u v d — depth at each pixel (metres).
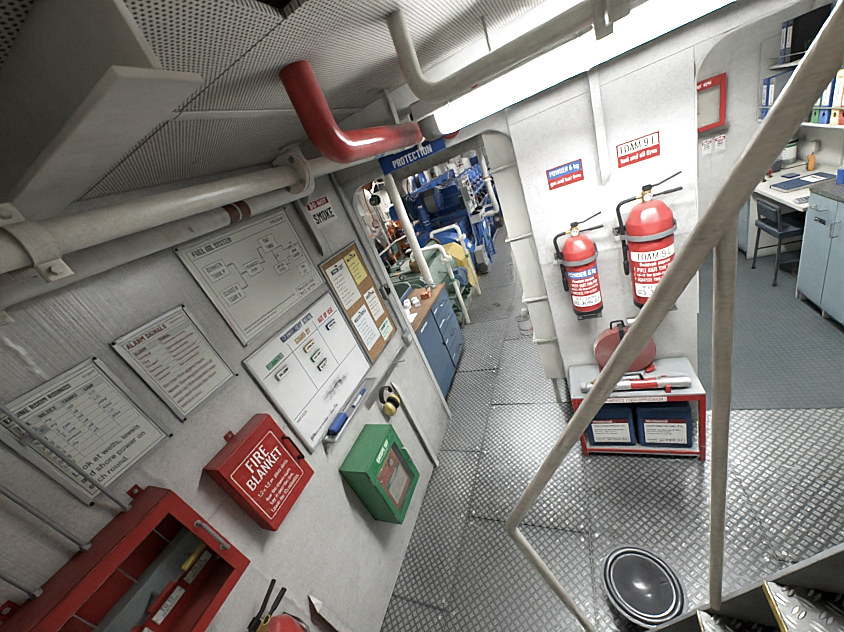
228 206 1.050
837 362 2.008
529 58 0.820
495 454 2.372
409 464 1.869
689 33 1.196
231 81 0.622
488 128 1.685
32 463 0.771
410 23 0.711
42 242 0.423
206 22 0.436
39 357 0.812
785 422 1.833
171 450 1.024
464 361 3.532
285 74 0.664
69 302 0.874
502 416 2.657
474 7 0.777
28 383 0.790
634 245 1.479
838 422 1.737
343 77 0.858
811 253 2.280
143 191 1.066
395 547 1.927
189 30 0.437
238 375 1.241
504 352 3.398
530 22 1.000
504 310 4.171
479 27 0.934
